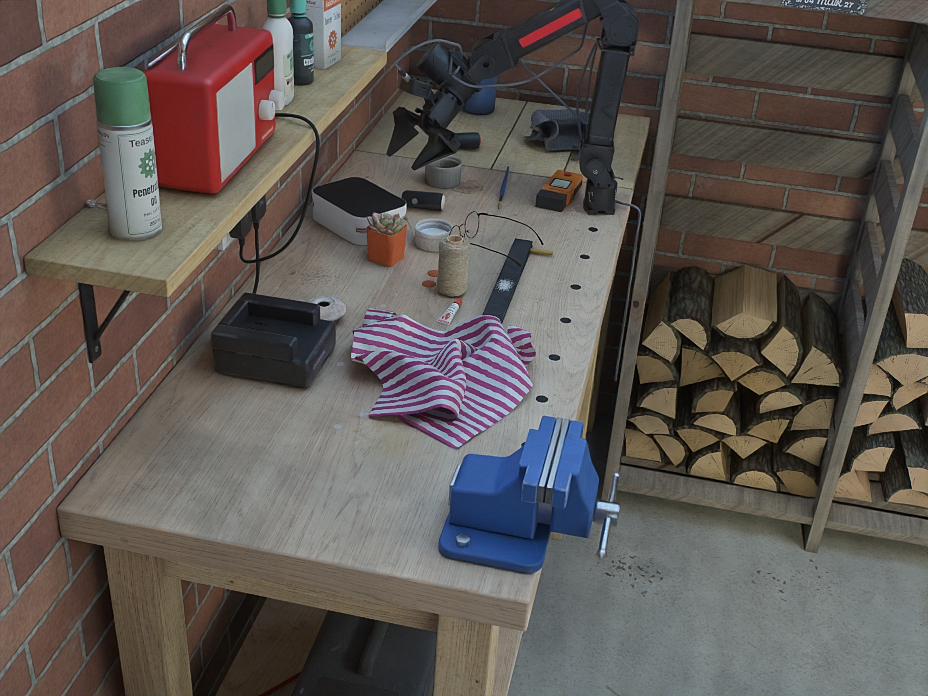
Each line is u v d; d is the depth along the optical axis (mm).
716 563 2708
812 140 2657
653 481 2799
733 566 2702
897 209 2317
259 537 1394
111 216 1293
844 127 2651
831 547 2779
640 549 2735
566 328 1861
